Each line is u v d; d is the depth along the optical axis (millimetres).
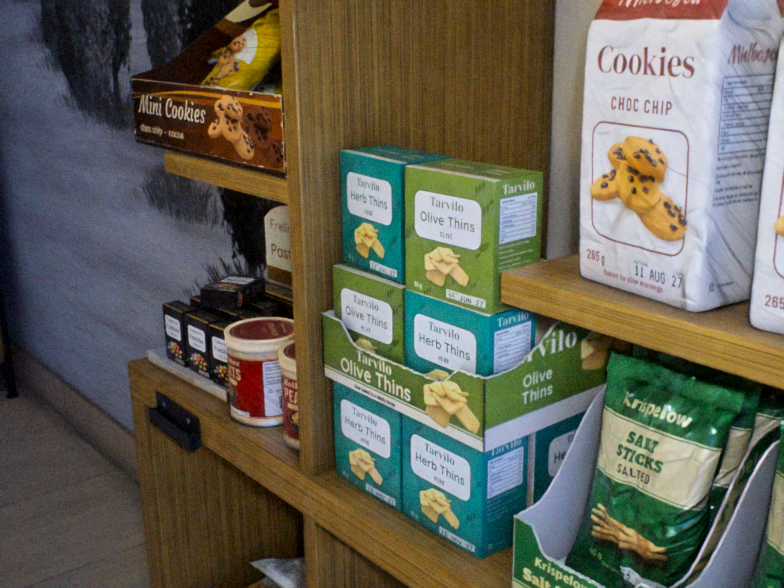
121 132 1699
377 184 706
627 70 502
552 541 663
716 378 614
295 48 705
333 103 737
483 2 815
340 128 747
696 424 588
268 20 873
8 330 2527
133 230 1742
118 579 1615
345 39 731
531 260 644
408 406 704
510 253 627
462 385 650
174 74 991
